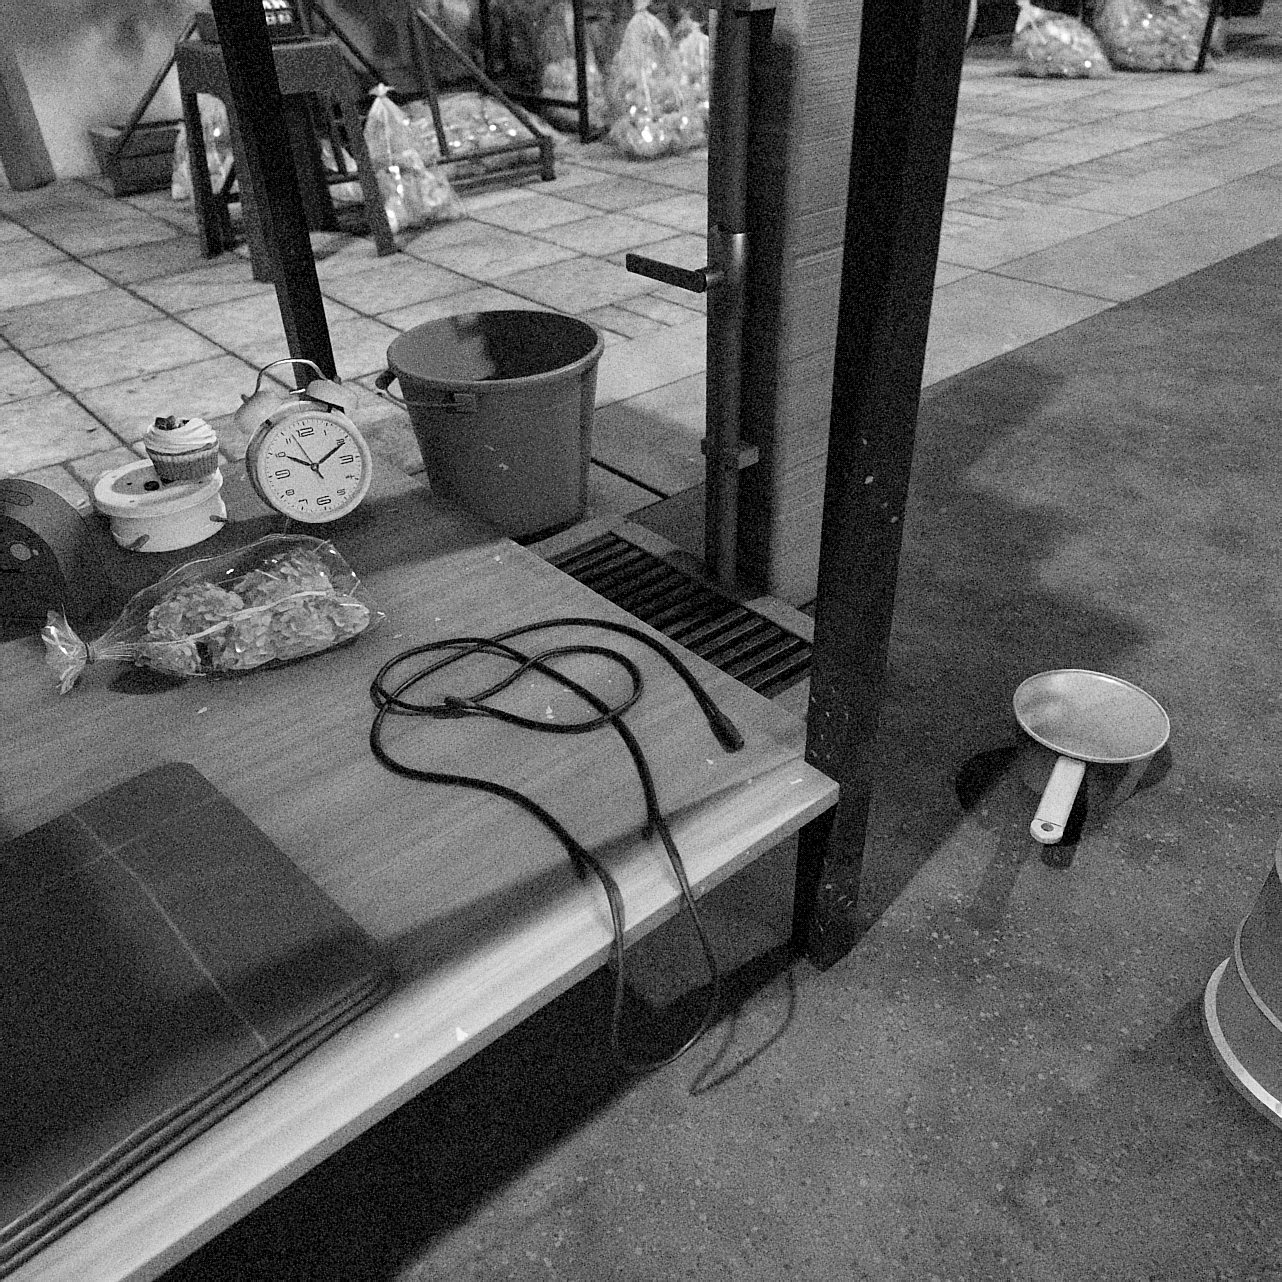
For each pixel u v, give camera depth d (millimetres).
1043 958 873
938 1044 811
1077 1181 725
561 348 1503
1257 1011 753
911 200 540
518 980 627
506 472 1374
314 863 709
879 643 705
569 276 2455
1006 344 2004
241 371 2021
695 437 1714
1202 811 1003
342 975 606
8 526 901
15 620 962
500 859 706
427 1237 708
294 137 2702
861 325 585
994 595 1312
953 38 511
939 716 1126
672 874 691
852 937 874
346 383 1957
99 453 1739
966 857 964
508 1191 731
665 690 849
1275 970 731
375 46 3642
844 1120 764
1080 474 1566
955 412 1761
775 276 1056
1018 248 2503
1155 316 2099
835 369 611
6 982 605
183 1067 558
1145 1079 784
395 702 835
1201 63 4386
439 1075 595
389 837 726
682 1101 780
